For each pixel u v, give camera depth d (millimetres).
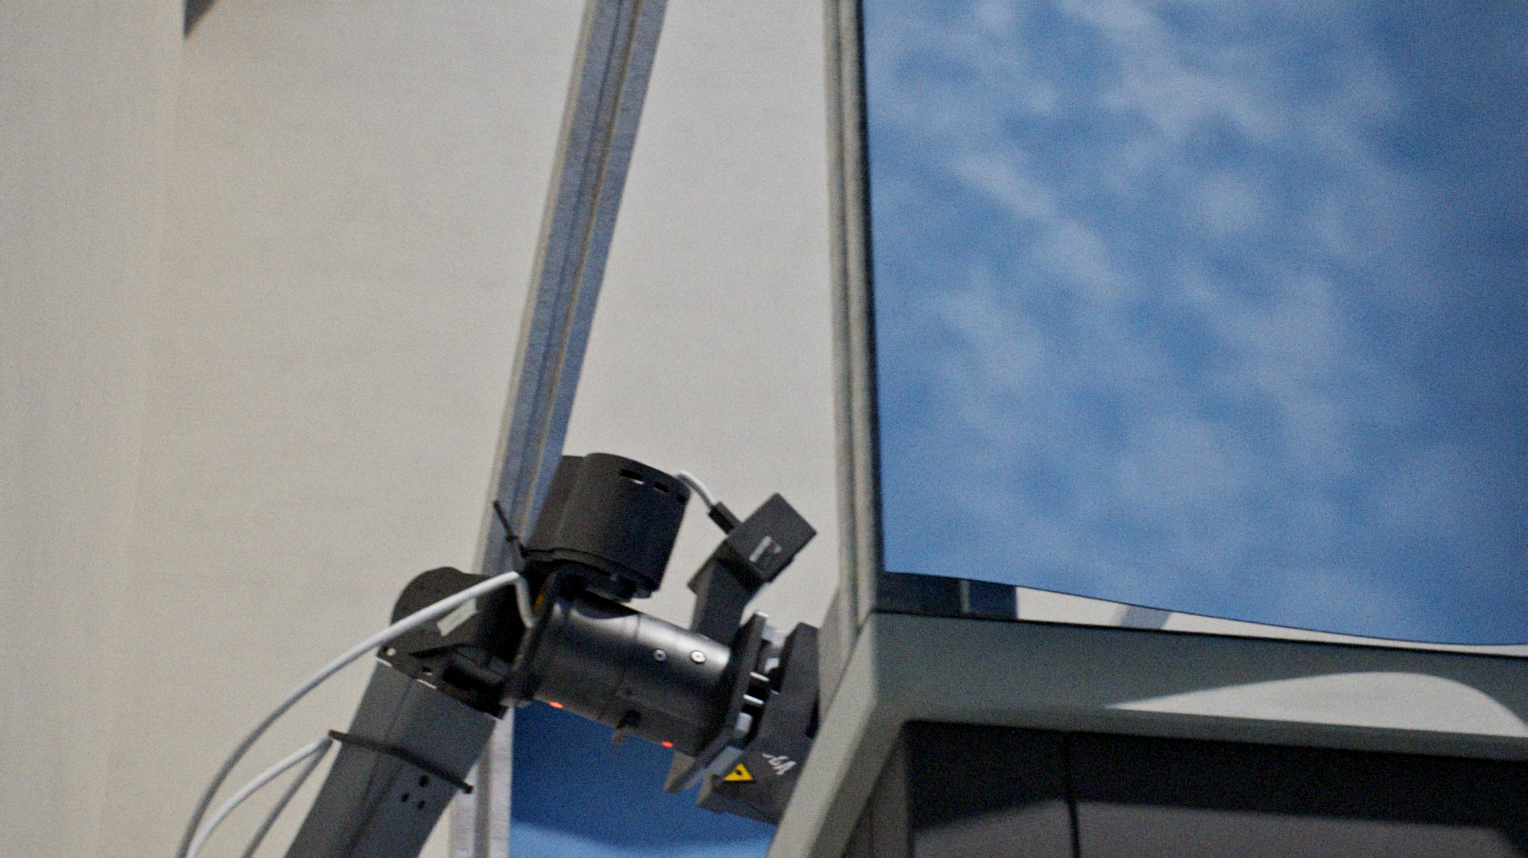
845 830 891
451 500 3583
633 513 1663
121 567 3381
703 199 3852
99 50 2655
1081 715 833
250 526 3529
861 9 942
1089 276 890
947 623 838
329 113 3838
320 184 3782
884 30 915
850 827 889
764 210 3857
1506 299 913
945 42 918
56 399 2474
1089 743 838
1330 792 843
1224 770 841
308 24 3903
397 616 1723
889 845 836
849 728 851
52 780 2679
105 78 2737
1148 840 826
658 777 2433
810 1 4038
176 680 3418
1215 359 889
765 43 3992
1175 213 913
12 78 2010
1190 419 875
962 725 835
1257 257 912
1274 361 894
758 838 2417
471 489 3594
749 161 3892
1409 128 946
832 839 896
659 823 2413
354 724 1716
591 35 1780
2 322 2048
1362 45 961
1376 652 856
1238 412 881
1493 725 850
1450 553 872
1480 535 875
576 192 1905
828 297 3803
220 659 3439
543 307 2007
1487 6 966
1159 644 846
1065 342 875
